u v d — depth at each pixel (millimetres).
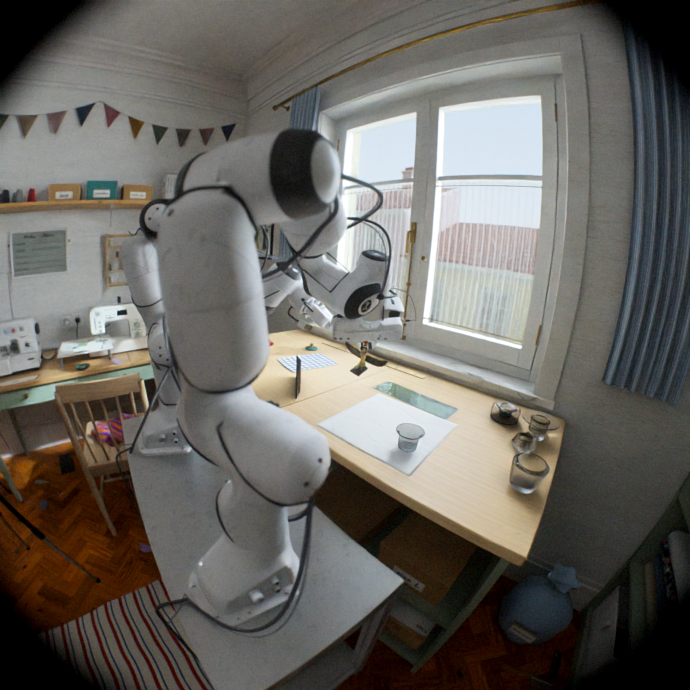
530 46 640
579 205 718
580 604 762
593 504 785
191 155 1842
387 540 725
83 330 1610
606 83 529
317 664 610
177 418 381
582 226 728
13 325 1016
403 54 1011
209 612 343
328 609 392
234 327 266
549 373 887
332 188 282
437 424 830
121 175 1523
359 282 631
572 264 778
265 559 386
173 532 499
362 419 842
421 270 1335
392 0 904
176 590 372
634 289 603
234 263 249
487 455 681
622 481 708
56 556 798
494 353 1150
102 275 1634
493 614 856
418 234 1300
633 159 558
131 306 1559
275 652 302
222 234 235
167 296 243
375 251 675
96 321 1409
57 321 1453
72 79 1007
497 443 733
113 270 1686
